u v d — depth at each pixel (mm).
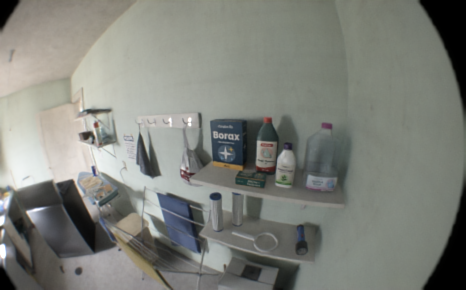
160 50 851
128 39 957
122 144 1395
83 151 2633
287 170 540
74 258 1088
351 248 281
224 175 702
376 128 274
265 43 589
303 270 700
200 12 655
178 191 1171
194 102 858
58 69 1379
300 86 588
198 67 778
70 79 2080
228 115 790
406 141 139
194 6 652
